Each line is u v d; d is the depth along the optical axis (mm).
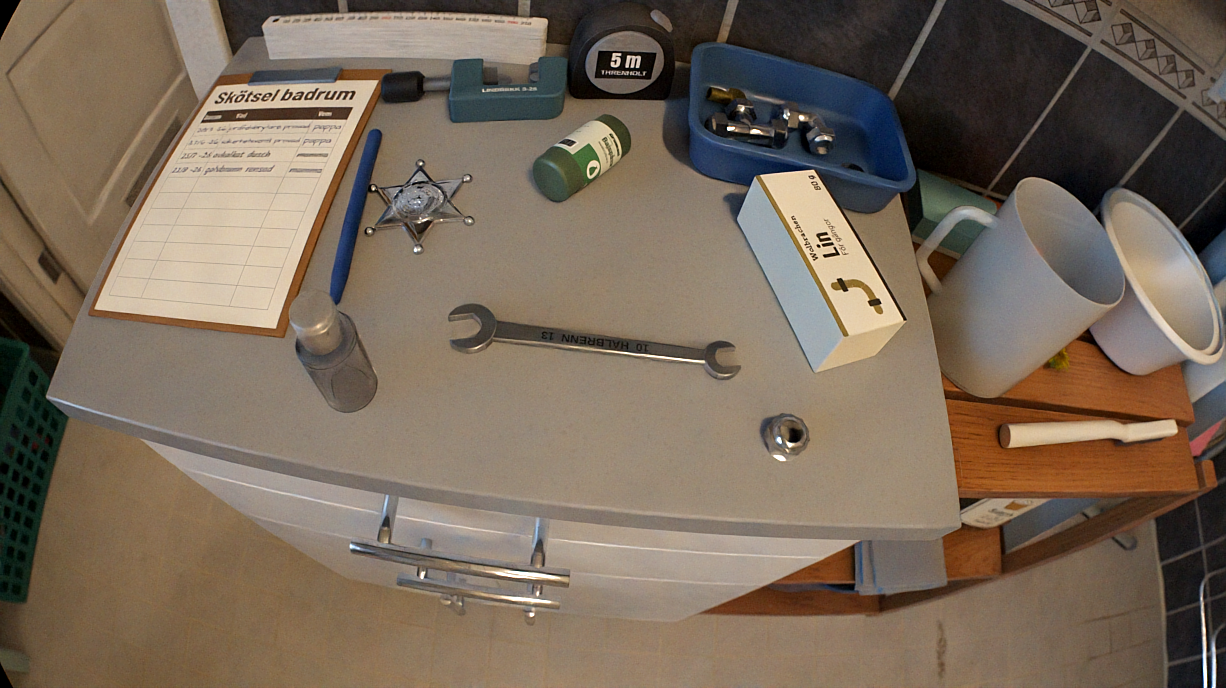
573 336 317
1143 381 469
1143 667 1082
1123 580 1204
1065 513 791
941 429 331
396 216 339
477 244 342
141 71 1050
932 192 480
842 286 316
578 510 285
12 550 790
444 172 365
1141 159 461
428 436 284
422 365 301
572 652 999
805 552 441
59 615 774
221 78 383
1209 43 318
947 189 487
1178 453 435
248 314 293
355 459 272
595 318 330
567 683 970
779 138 398
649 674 999
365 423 282
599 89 409
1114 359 460
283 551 985
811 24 417
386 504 355
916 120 485
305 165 348
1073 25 361
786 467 306
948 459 322
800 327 338
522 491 280
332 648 920
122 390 260
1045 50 390
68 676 718
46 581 796
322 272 317
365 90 389
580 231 357
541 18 408
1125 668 1080
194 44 403
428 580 463
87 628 787
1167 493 421
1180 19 313
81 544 866
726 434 310
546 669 977
